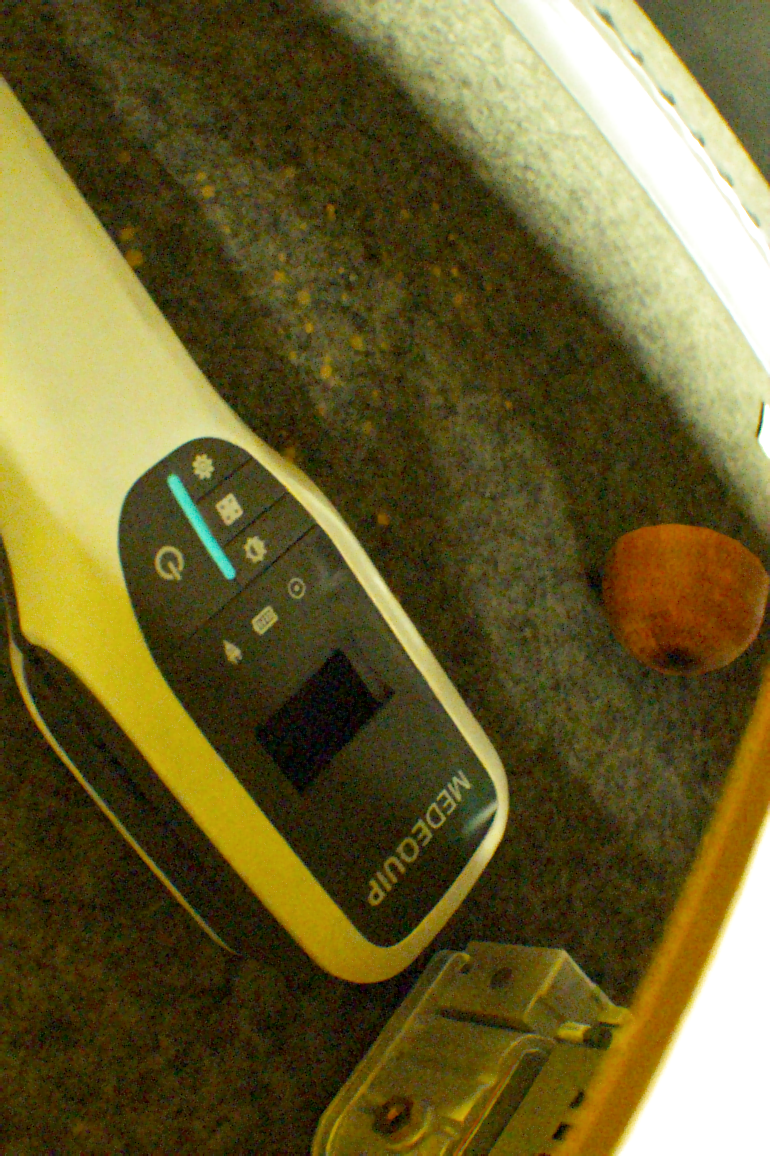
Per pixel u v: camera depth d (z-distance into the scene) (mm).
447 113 337
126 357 171
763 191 506
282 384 269
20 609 173
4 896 196
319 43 303
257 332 267
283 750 184
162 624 170
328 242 289
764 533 423
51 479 162
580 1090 205
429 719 205
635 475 365
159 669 169
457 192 331
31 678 185
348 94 306
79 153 239
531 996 231
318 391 276
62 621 167
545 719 311
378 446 287
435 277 315
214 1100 216
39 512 164
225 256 264
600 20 424
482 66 358
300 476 200
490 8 372
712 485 400
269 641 184
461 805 207
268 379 266
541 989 232
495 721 297
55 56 237
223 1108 217
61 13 240
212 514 180
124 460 168
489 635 302
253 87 281
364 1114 222
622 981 315
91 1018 202
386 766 196
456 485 304
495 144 351
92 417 165
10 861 199
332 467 275
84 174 239
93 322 168
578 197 379
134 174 249
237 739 176
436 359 308
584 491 343
